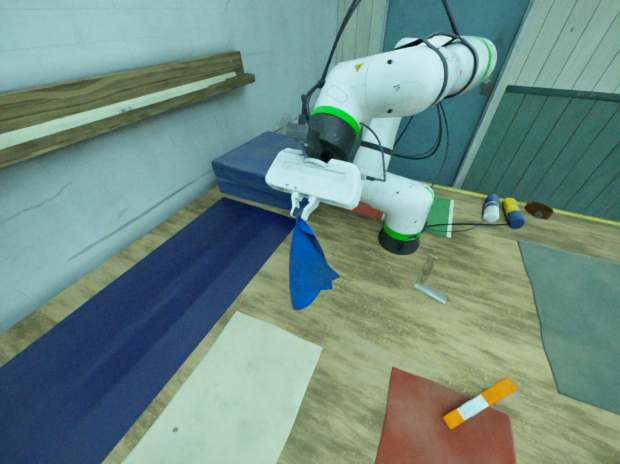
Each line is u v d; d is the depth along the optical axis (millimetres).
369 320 704
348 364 617
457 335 670
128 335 673
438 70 378
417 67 369
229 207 1106
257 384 584
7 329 689
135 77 789
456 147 2269
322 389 577
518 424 527
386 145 806
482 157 2170
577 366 610
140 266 854
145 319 707
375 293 770
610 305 734
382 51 2048
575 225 1005
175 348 647
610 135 1746
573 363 615
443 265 853
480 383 584
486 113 1972
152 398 564
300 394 568
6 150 552
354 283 799
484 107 1999
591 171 1916
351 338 665
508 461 482
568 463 481
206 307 736
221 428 523
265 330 682
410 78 376
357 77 429
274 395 568
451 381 588
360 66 427
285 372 603
